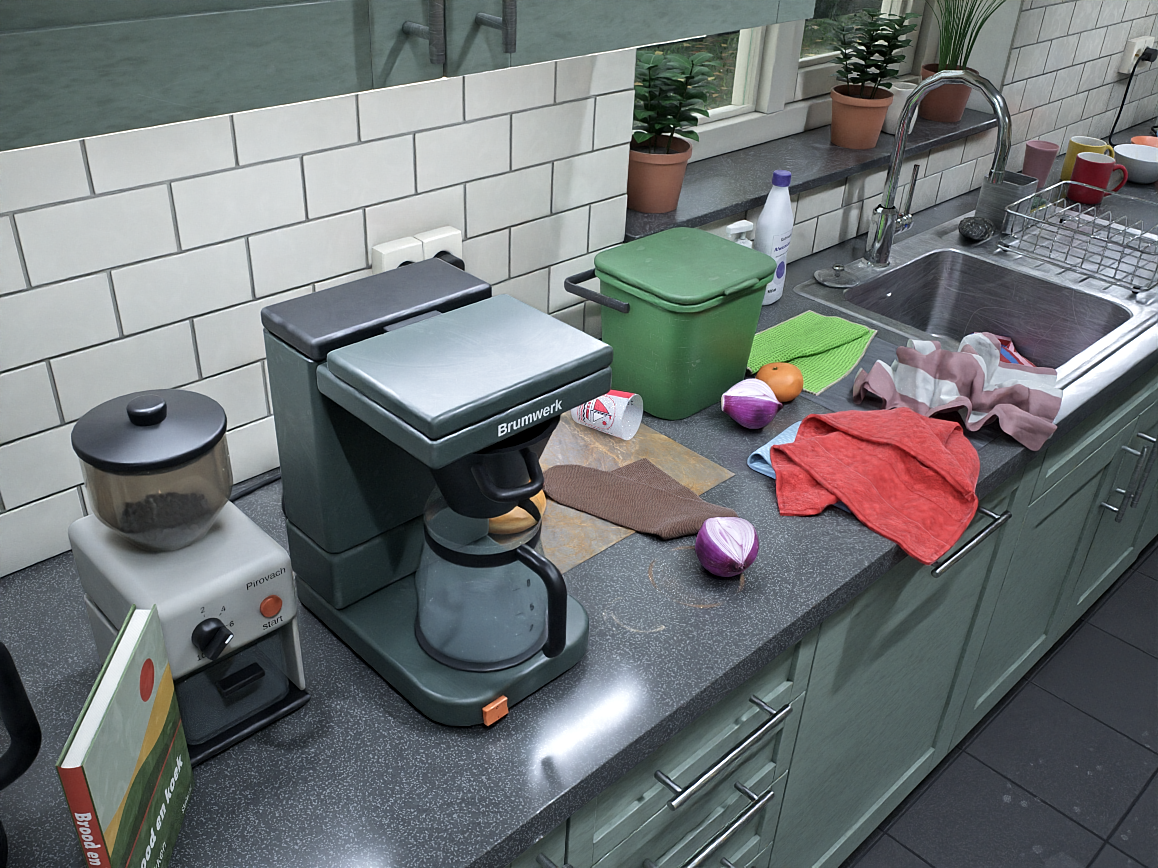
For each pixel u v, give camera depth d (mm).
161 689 830
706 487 1351
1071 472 1784
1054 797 2104
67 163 1011
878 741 1657
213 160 1113
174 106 735
